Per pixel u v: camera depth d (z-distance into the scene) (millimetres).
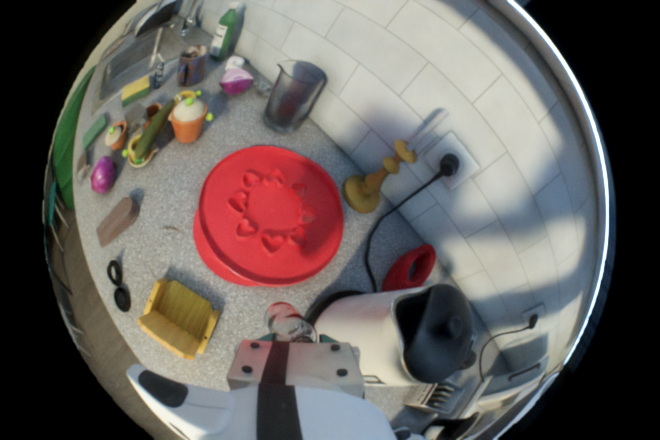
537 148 269
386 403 358
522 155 303
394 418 342
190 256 352
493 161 356
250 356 126
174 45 585
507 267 427
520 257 391
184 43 547
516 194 347
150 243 326
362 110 484
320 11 380
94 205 280
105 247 272
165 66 478
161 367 241
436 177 415
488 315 525
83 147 279
